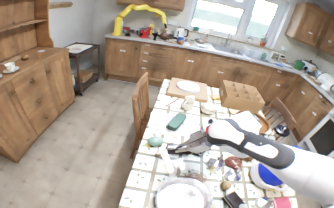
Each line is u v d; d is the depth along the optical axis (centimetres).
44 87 140.7
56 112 170.0
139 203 54.5
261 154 31.4
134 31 244.6
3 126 97.2
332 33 167.6
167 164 62.6
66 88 179.8
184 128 96.2
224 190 63.5
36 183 105.5
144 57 236.8
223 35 264.9
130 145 164.2
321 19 172.4
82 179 121.1
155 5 208.3
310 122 176.2
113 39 223.0
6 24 103.3
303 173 24.0
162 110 109.3
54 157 133.6
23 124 121.3
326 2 154.6
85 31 251.8
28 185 101.1
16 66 108.0
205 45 230.0
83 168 130.9
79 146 151.3
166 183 58.2
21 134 118.9
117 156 149.6
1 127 95.1
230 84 140.7
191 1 223.4
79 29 232.8
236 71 231.8
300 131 190.2
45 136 152.3
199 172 71.2
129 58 240.8
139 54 234.5
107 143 161.4
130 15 248.7
